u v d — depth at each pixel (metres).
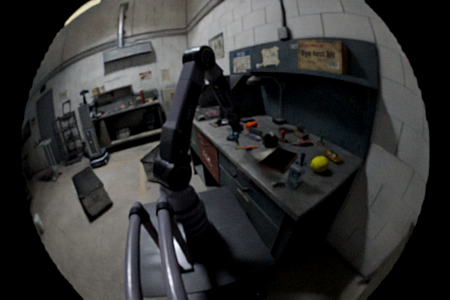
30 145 1.635
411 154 0.356
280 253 0.641
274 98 1.333
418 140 0.281
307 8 0.669
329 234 1.042
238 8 1.307
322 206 0.735
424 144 0.213
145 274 0.421
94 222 1.315
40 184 1.658
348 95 0.705
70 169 2.375
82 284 0.486
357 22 0.404
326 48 0.604
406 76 0.251
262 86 1.430
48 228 0.839
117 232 1.269
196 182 2.074
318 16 0.638
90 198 1.339
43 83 1.463
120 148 3.204
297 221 0.503
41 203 1.179
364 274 0.570
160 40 2.957
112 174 2.255
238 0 1.239
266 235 0.713
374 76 0.490
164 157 0.429
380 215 0.585
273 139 0.883
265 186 0.606
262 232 0.746
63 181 1.953
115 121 3.267
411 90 0.251
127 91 3.138
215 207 0.768
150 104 2.946
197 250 0.528
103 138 2.713
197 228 0.508
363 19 0.339
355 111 0.692
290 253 0.900
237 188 0.907
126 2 1.933
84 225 1.227
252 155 0.831
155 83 3.391
